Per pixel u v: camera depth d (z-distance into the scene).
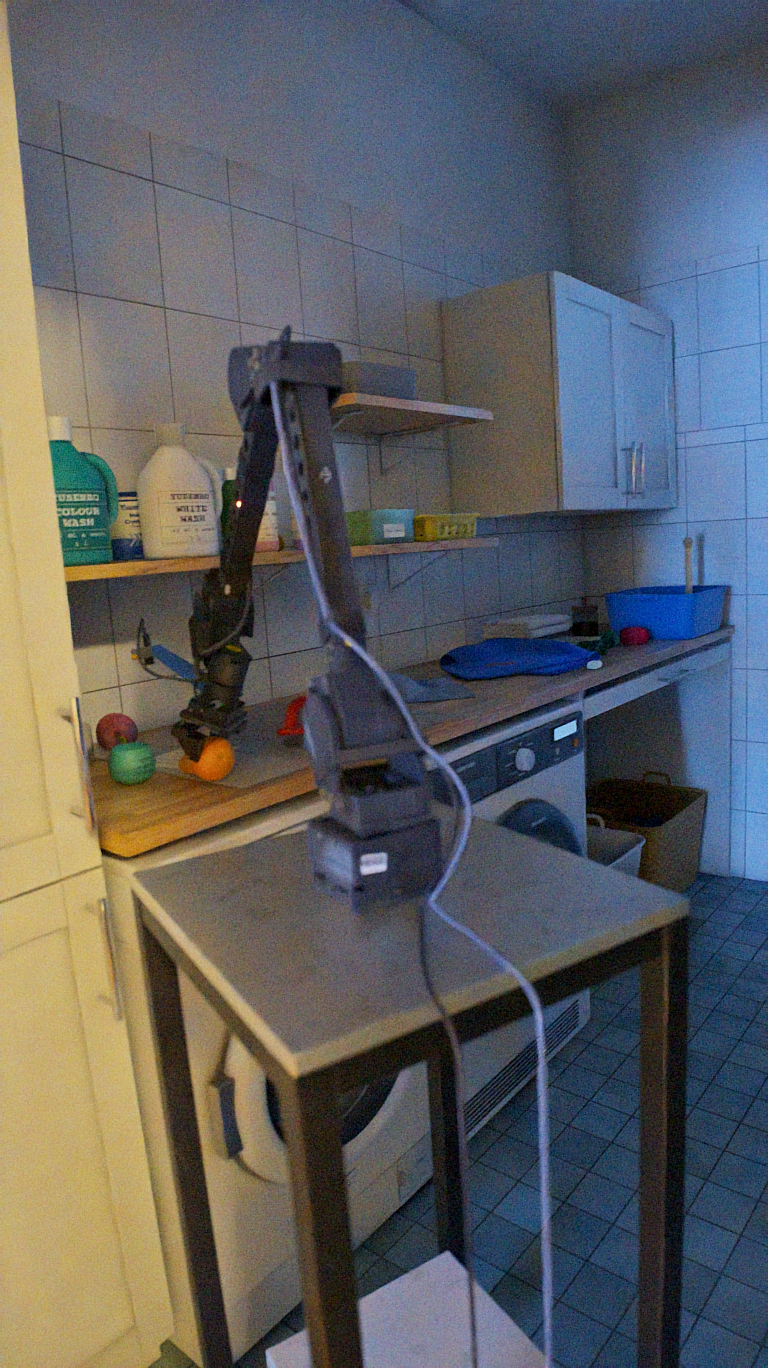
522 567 2.809
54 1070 1.069
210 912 0.773
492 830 0.942
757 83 2.485
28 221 1.467
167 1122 0.918
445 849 0.894
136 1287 1.171
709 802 2.971
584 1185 1.595
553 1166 1.653
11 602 0.997
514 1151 1.704
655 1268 0.788
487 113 2.537
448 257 2.412
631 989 2.291
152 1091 1.170
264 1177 1.240
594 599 3.145
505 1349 0.935
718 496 2.790
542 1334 1.283
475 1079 1.722
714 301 2.685
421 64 2.283
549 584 2.953
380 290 2.196
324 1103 0.557
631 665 2.199
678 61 2.560
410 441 2.325
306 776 1.307
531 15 2.289
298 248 1.967
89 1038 1.098
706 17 2.324
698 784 2.986
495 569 2.685
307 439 0.807
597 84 2.687
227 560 1.119
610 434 2.461
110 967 1.070
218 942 0.711
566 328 2.216
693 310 2.733
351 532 1.833
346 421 1.953
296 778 1.291
